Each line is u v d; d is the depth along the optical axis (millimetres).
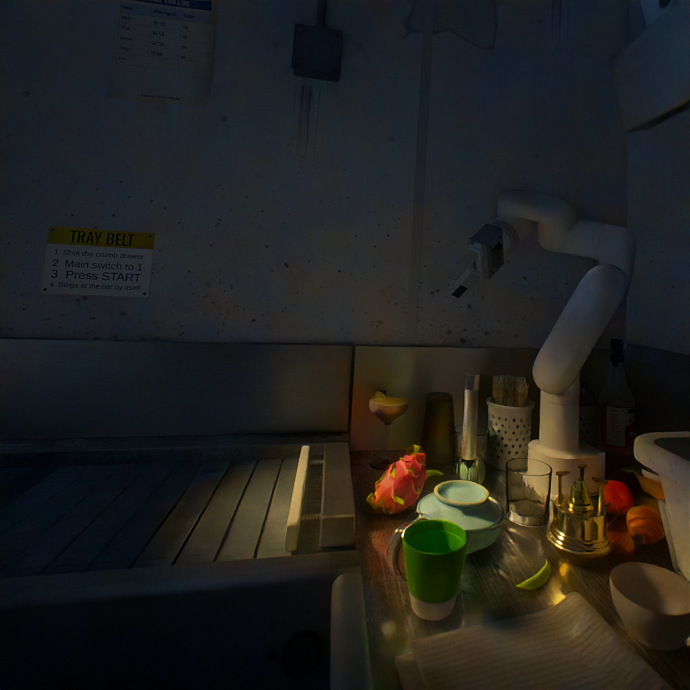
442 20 1272
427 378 1155
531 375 1220
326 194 1160
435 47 1261
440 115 1248
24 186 1010
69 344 987
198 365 1041
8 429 949
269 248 1117
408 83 1234
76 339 995
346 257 1158
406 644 512
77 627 499
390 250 1185
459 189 1242
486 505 713
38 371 970
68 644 496
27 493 776
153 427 1010
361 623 479
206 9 1126
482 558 683
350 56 1204
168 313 1054
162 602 520
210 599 531
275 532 693
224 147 1113
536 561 682
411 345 1173
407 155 1217
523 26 1329
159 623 517
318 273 1139
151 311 1047
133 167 1063
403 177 1209
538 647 494
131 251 1045
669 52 414
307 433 1069
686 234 1121
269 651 540
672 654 515
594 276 853
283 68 1161
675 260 1151
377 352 1132
